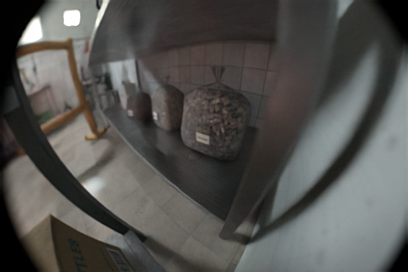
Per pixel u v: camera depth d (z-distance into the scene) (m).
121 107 1.026
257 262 0.188
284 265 0.104
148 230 0.382
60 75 0.988
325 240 0.069
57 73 0.915
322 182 0.132
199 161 0.440
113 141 0.895
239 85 0.671
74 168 0.553
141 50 0.673
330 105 0.170
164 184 0.597
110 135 0.979
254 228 0.417
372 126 0.056
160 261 0.289
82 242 0.094
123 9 0.146
